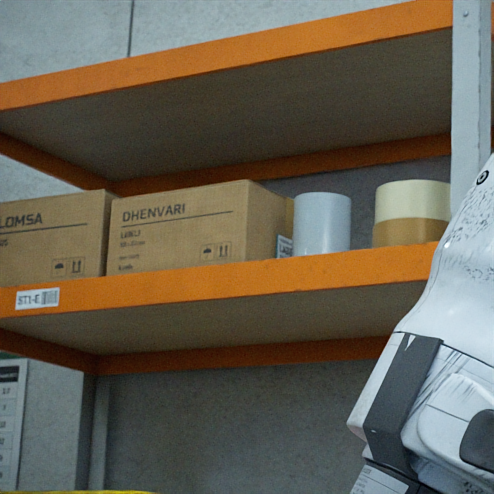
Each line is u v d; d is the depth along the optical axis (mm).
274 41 1816
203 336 2189
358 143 2221
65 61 2654
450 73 1921
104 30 2623
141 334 2194
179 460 2297
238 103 2068
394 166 2227
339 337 2152
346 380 2175
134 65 1929
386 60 1885
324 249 1772
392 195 1729
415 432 588
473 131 1631
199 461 2276
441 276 625
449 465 582
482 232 615
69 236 1973
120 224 1925
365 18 1752
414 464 596
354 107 2065
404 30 1718
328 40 1773
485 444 565
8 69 2727
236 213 1821
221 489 2242
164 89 2025
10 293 1941
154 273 1822
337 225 1785
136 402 2370
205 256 1831
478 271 609
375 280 1651
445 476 593
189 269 1794
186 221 1863
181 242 1859
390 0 2310
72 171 2384
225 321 2068
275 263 1729
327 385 2190
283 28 1814
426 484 594
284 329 2109
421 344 604
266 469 2209
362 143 2221
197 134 2211
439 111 2066
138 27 2581
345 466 2139
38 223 2006
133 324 2119
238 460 2239
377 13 1745
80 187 2403
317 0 2387
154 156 2328
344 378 2178
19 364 2519
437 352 599
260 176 2315
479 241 614
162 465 2311
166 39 2539
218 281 1766
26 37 2724
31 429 2473
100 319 2092
